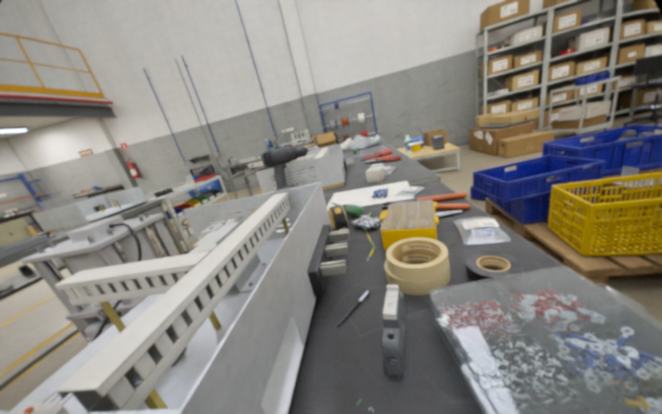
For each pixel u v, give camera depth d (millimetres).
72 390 167
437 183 850
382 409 242
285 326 269
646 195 1445
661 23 4045
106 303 385
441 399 238
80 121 6918
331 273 398
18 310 2732
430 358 278
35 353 1921
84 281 349
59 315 2407
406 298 374
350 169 1452
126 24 5804
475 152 4758
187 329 242
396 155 1542
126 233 1291
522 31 4371
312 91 5592
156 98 6283
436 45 5053
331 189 1109
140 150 6977
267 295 241
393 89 5464
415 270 362
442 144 3936
